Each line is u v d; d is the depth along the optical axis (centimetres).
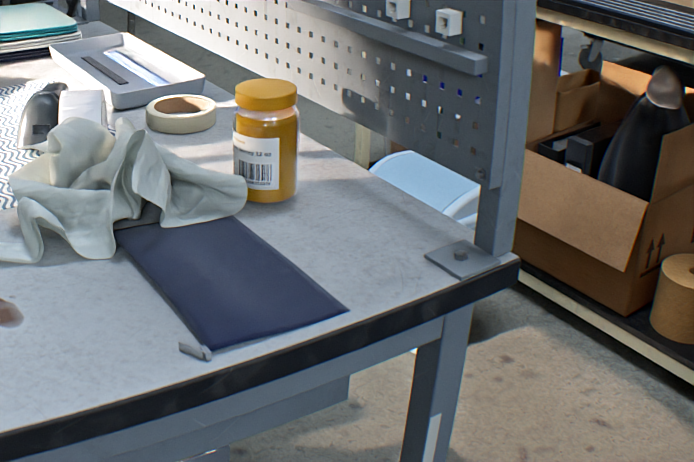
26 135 113.9
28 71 151.1
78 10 486.0
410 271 78.8
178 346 71.2
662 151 174.2
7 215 97.8
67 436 63.8
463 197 191.2
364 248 84.0
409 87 85.4
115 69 147.3
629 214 182.8
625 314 187.3
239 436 86.2
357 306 74.2
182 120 117.2
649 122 185.8
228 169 105.6
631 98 217.5
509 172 76.4
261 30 112.0
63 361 70.3
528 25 72.7
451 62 76.3
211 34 125.6
